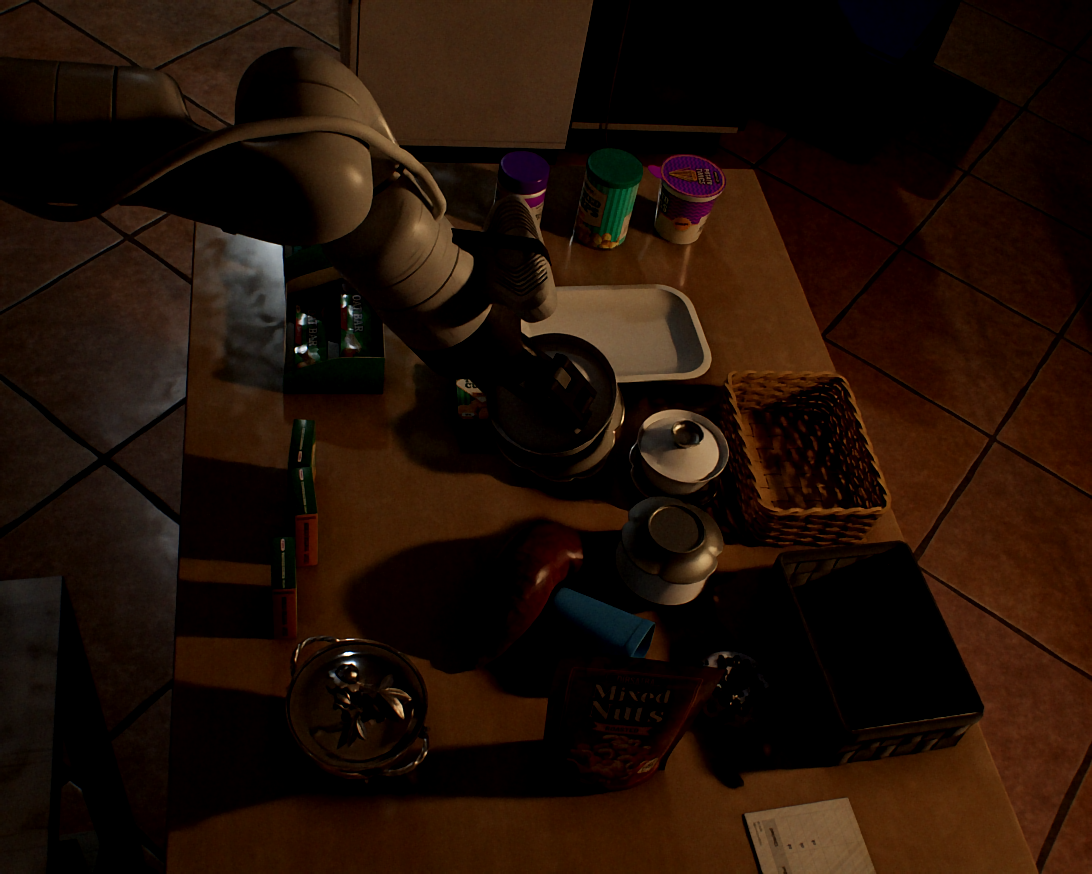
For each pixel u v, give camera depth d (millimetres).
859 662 1222
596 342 1459
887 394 2773
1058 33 4015
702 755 1132
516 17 2731
